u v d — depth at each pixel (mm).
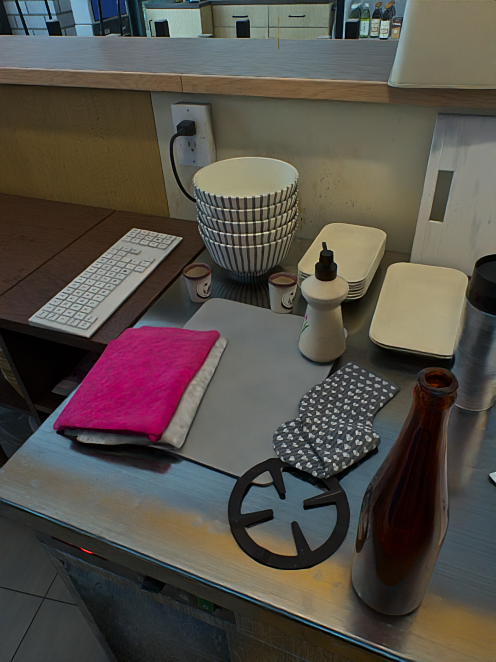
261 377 751
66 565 776
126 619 817
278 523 569
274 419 685
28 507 602
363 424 669
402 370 754
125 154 1153
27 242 1138
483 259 608
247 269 929
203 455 644
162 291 962
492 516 563
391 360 773
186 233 1135
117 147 1150
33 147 1245
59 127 1179
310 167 1004
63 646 1213
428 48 764
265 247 890
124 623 850
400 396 713
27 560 1387
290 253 1043
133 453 657
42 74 1065
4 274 1032
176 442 642
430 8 738
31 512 599
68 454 661
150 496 605
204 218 891
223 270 1003
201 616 678
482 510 570
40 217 1240
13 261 1073
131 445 667
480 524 557
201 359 748
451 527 556
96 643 1215
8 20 3023
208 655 770
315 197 1038
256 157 969
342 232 1013
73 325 859
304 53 1056
